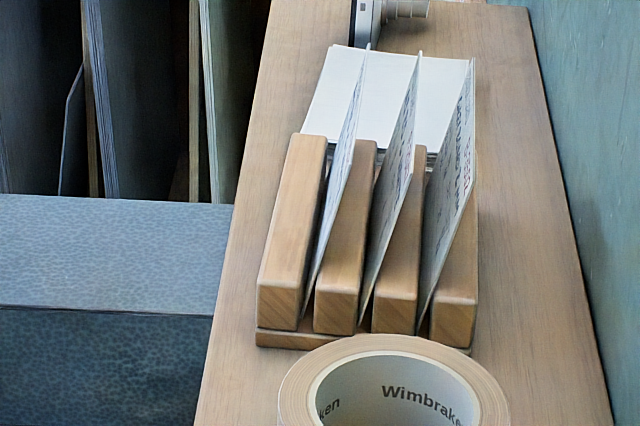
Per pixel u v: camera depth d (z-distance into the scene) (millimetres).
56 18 2833
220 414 714
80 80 2517
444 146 846
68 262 1162
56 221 1215
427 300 745
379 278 748
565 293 823
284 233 780
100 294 1126
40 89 2708
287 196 814
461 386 670
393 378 694
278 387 735
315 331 754
